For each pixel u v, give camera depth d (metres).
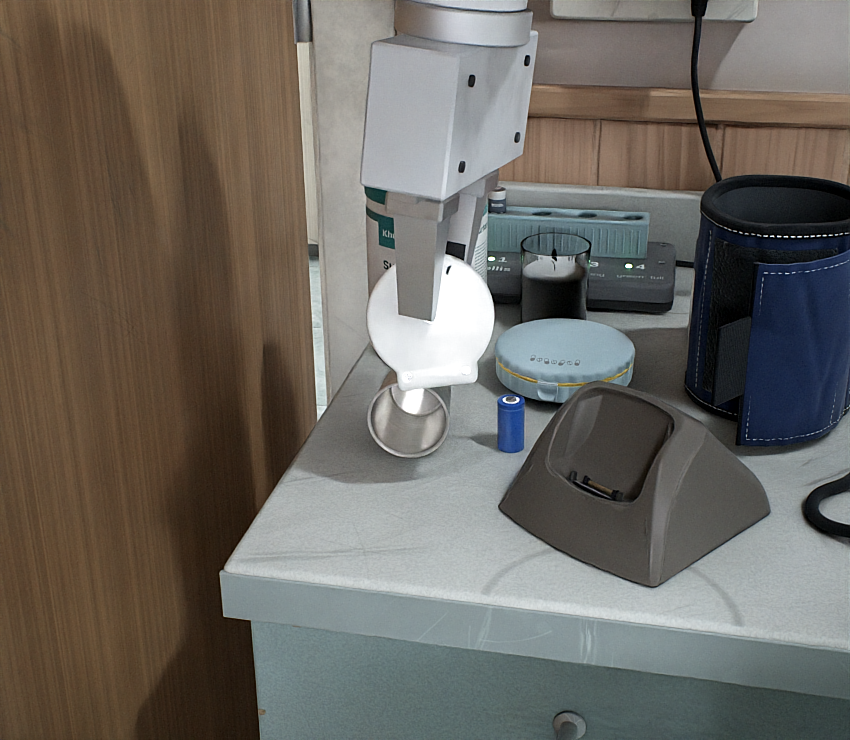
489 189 0.725
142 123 0.745
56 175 0.631
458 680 0.714
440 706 0.724
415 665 0.716
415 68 0.615
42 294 0.621
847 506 0.738
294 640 0.728
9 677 0.607
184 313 0.835
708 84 1.054
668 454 0.672
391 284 0.707
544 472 0.716
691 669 0.651
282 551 0.703
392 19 1.076
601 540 0.684
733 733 0.687
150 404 0.779
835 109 1.029
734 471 0.704
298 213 1.138
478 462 0.789
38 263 0.616
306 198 3.486
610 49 1.060
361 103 1.111
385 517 0.733
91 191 0.675
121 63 0.709
